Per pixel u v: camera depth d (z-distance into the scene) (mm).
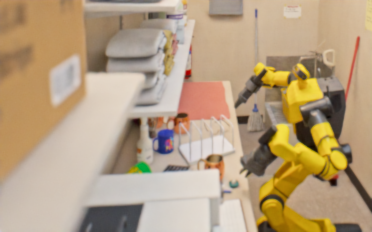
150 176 1041
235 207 1371
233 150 1777
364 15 2839
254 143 3587
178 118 1925
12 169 274
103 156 321
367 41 2778
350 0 3125
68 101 385
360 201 2736
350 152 1898
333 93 1798
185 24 2413
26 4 299
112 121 378
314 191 2850
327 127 1577
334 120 1816
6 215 227
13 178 268
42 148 315
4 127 266
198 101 2396
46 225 223
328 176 1415
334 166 1411
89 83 485
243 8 3852
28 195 250
